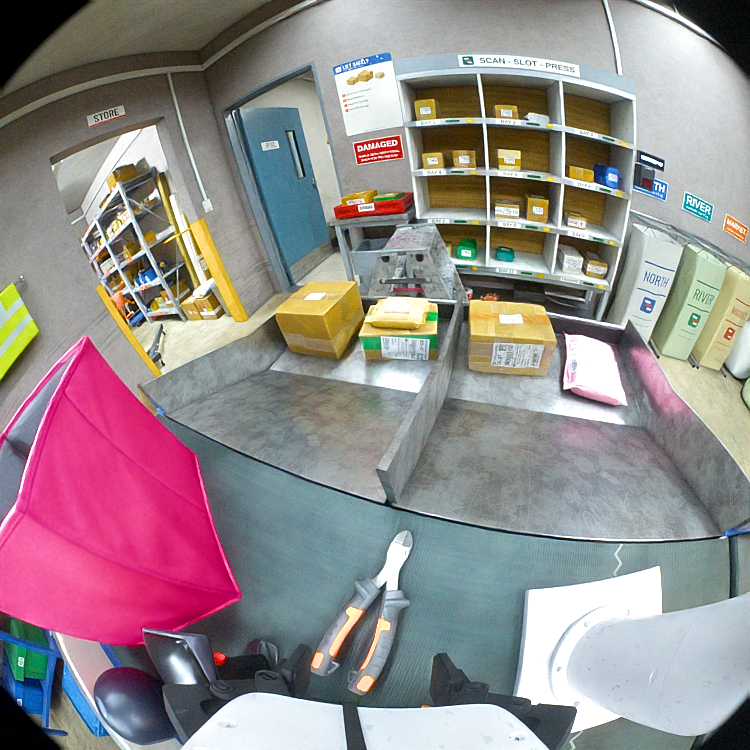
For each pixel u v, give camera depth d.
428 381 0.423
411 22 0.615
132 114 0.695
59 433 0.113
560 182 0.963
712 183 0.480
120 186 1.492
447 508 0.311
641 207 0.989
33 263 0.559
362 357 0.794
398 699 0.151
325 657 0.175
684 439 0.300
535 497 0.315
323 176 3.035
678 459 0.307
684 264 0.920
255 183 1.975
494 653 0.171
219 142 1.520
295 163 2.487
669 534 0.190
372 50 0.839
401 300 0.739
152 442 0.281
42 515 0.064
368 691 0.161
